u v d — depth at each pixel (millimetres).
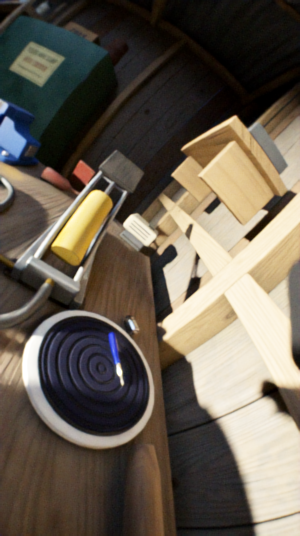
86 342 176
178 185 1202
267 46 453
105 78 677
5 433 80
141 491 83
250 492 102
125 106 971
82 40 443
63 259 218
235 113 994
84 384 140
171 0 403
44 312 185
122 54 629
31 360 123
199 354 304
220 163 246
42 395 110
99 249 386
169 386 307
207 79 872
